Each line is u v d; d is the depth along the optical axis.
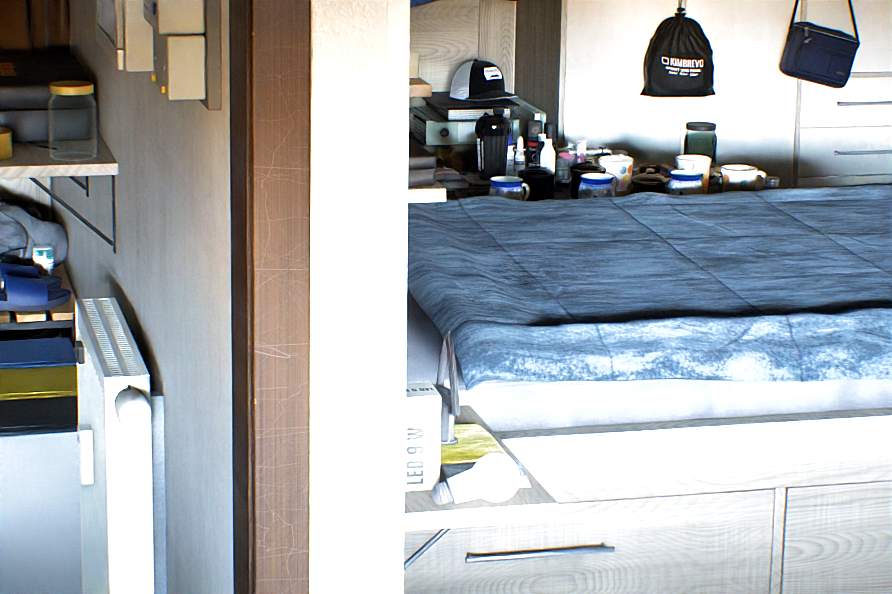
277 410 2.564
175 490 3.515
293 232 2.520
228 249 2.866
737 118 7.580
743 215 5.644
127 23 3.027
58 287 5.072
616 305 4.736
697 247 5.285
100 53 4.377
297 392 2.565
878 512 4.622
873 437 4.576
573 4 7.350
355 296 2.570
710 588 4.570
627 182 6.457
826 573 4.626
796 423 4.527
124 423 3.414
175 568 3.561
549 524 4.451
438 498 2.710
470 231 5.414
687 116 7.535
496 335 4.400
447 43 7.818
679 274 5.015
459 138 7.601
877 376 4.504
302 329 2.549
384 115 2.529
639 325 4.493
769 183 6.234
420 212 5.530
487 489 2.708
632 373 4.393
